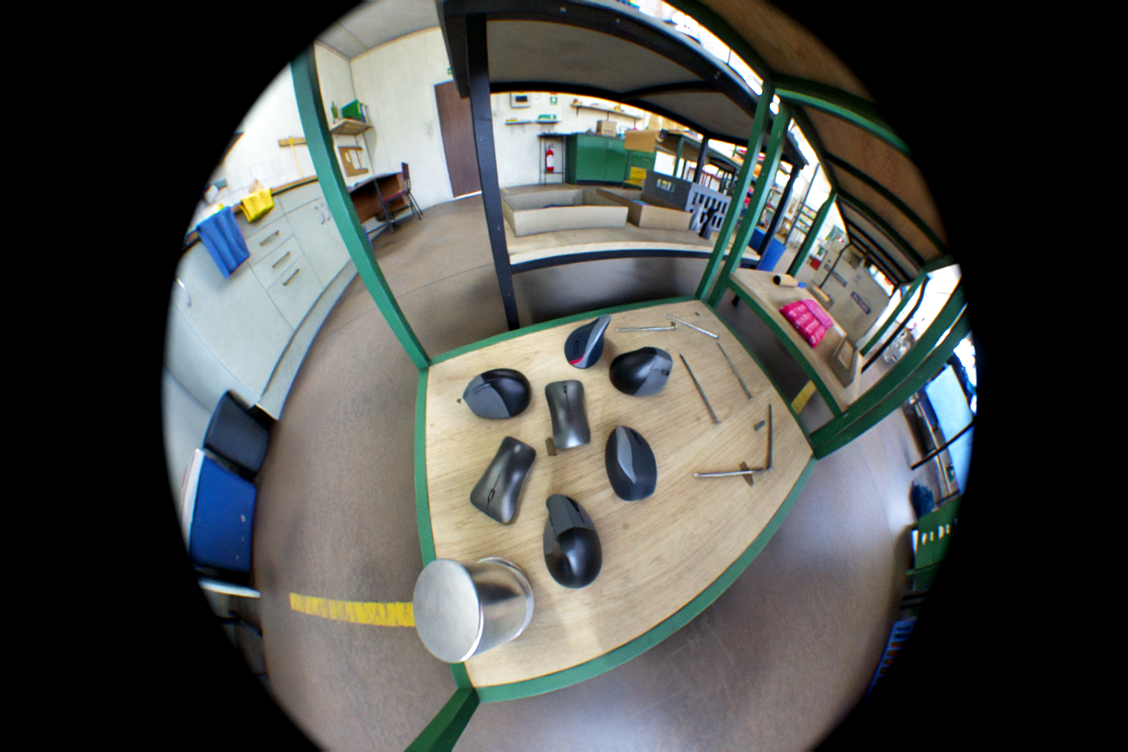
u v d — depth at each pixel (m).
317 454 0.394
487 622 0.103
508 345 0.404
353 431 0.454
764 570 0.285
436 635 0.091
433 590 0.115
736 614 0.246
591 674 0.137
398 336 0.295
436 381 0.356
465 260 1.013
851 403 0.222
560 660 0.149
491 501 0.235
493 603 0.119
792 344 0.356
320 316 0.796
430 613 0.103
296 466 0.353
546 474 0.277
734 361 0.404
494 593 0.128
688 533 0.230
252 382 0.272
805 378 0.616
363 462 0.410
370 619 0.210
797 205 4.284
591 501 0.259
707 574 0.196
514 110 1.874
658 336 0.430
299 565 0.201
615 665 0.143
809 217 4.032
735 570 0.191
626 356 0.324
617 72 0.245
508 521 0.232
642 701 0.172
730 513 0.238
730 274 0.483
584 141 2.271
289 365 0.536
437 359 0.384
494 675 0.131
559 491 0.265
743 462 0.279
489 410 0.304
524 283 0.840
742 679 0.147
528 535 0.233
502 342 0.409
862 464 0.361
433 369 0.371
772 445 0.291
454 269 0.957
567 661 0.148
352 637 0.165
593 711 0.167
